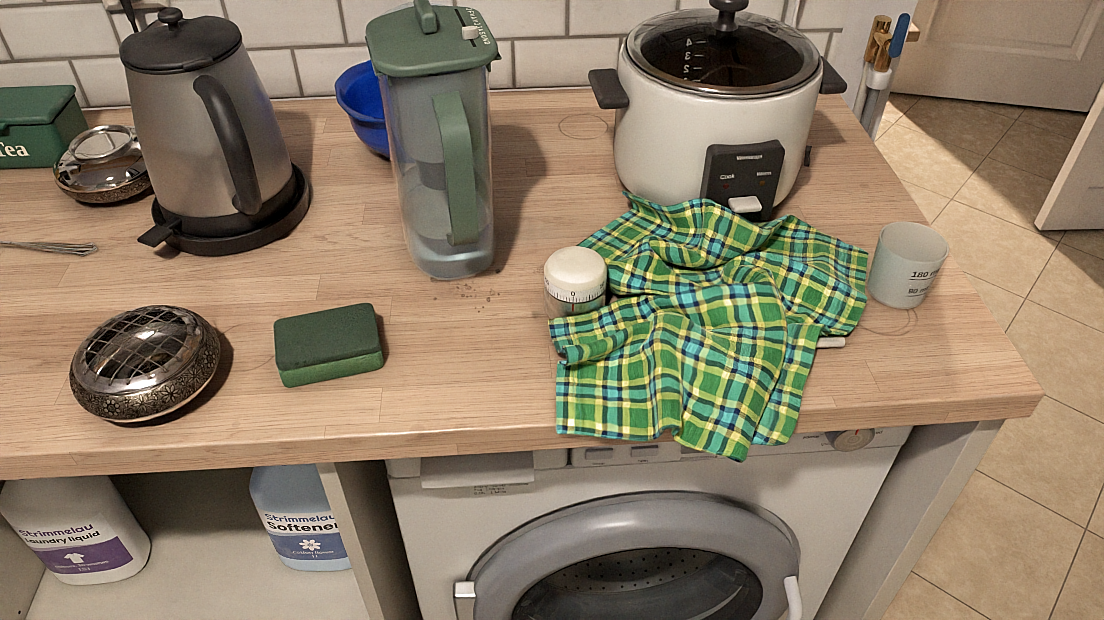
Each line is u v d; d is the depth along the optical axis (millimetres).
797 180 983
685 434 696
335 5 1045
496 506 938
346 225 915
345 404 721
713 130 812
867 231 908
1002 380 742
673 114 817
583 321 778
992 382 741
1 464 686
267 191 869
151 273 854
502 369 753
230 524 1118
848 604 1129
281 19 1052
